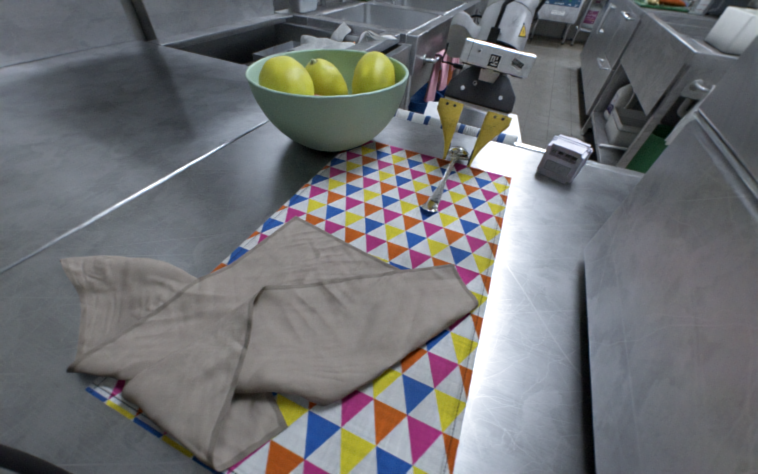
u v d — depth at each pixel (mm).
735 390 136
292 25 1306
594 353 256
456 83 449
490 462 217
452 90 452
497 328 293
